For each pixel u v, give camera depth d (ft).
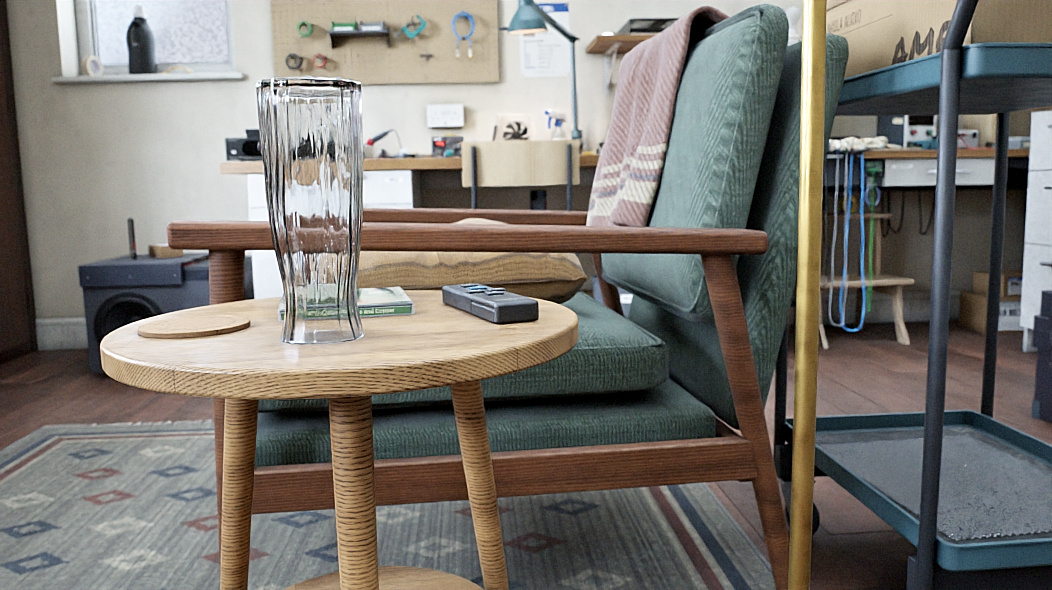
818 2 2.189
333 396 1.854
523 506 5.460
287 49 11.011
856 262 12.026
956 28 3.007
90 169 11.122
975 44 3.002
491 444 3.633
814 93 2.223
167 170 11.194
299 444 3.519
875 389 8.310
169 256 10.146
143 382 1.952
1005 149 4.802
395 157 9.522
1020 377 8.645
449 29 11.117
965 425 5.151
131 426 7.489
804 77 2.234
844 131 11.747
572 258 4.001
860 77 3.891
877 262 11.098
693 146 3.887
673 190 4.053
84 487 5.944
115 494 5.798
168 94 11.058
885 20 3.777
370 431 2.129
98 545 4.955
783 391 4.915
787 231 3.659
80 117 11.020
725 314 3.469
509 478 3.453
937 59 3.241
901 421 5.124
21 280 10.983
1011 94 3.655
